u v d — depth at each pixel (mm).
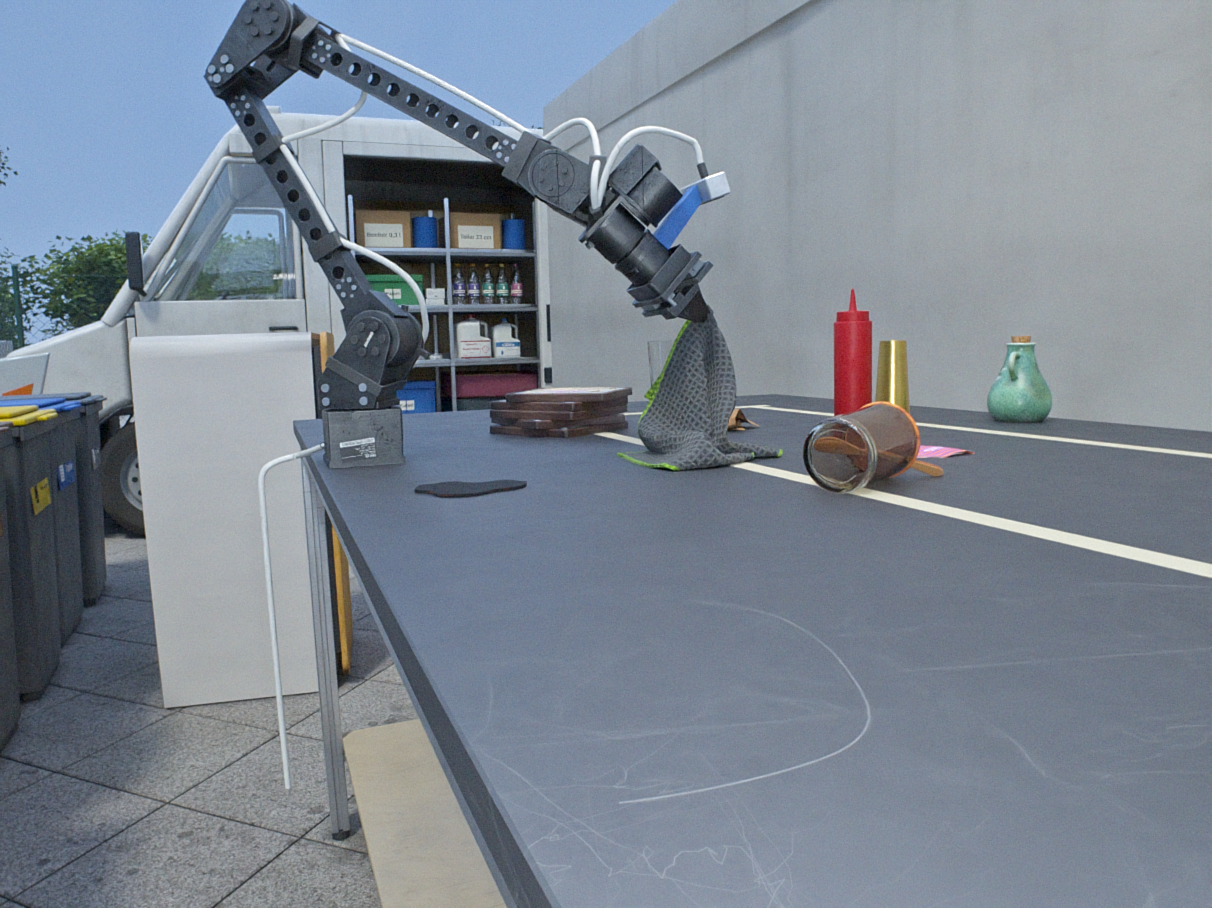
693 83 2585
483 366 6089
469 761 288
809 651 372
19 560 2430
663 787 260
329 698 1746
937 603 432
